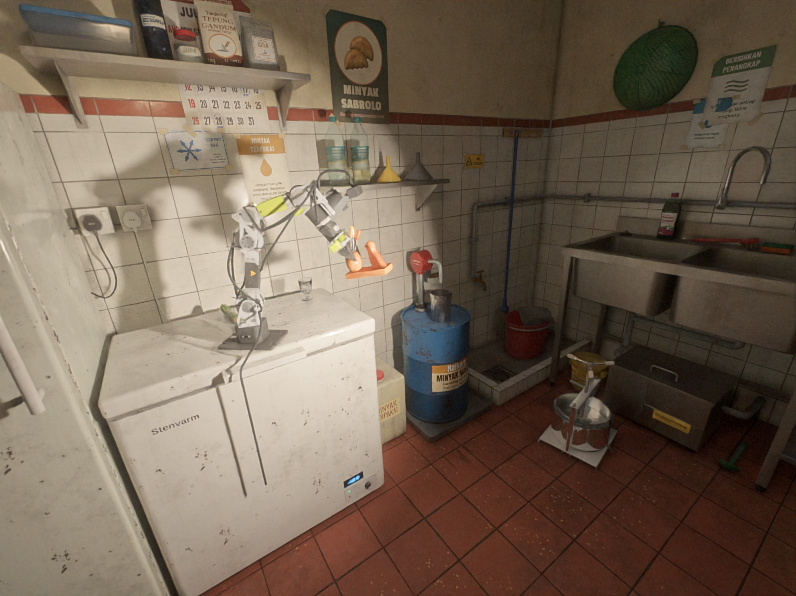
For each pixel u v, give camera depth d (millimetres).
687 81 1777
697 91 1763
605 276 1808
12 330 698
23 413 742
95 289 1265
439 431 1881
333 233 1045
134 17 1134
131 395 891
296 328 1208
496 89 2058
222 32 1160
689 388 1655
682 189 1903
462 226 2201
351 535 1373
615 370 1883
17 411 736
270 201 978
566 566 1233
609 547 1287
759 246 1697
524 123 2263
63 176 1141
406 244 1994
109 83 1143
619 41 1983
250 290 1042
